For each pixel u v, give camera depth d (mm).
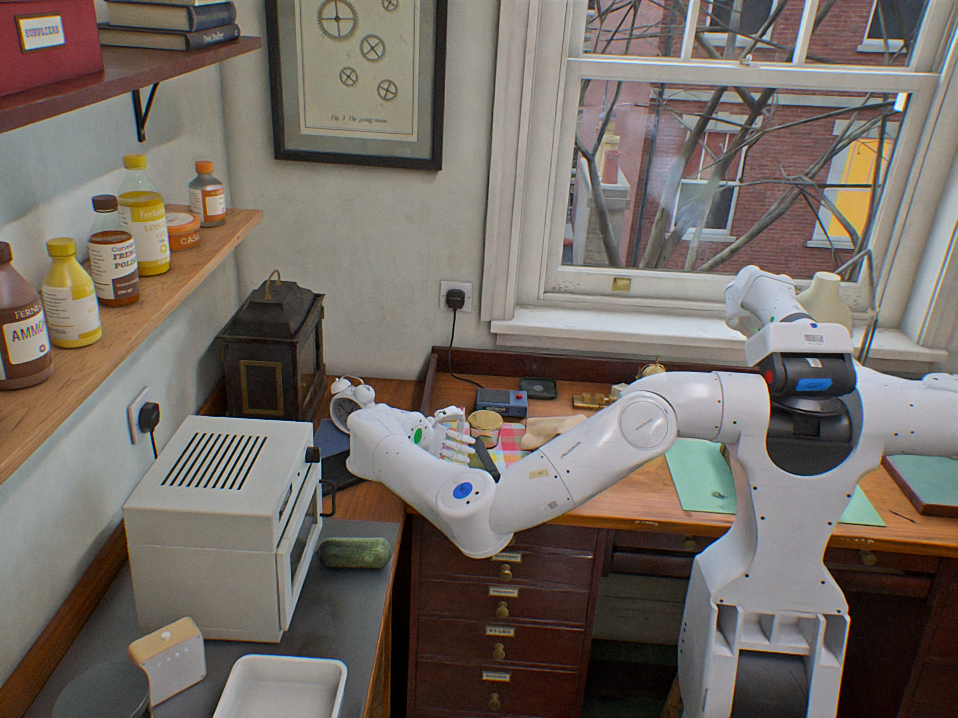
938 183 2061
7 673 1220
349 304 2168
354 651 1368
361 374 2257
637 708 2363
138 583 1326
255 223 1610
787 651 1199
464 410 2015
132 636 1378
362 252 2103
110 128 1405
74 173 1296
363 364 2243
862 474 1108
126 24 1250
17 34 828
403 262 2109
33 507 1244
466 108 1936
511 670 1915
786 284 1627
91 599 1419
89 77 954
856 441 1100
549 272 2233
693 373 1131
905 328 2194
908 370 2157
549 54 1971
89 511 1421
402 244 2088
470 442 1595
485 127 1953
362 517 1690
